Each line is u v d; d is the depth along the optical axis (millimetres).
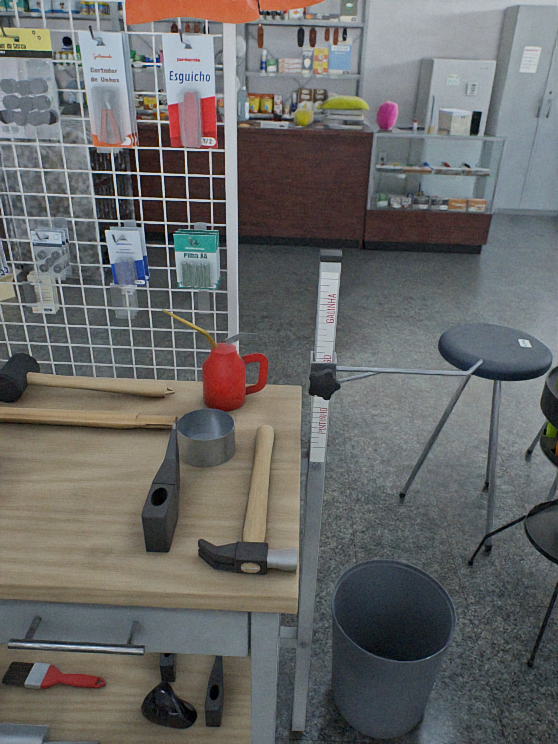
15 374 1030
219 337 3275
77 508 809
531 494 2167
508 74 5453
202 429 968
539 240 5236
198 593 690
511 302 3877
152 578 706
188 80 1068
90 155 3658
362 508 2074
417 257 4688
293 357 3086
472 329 1853
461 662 1556
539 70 5428
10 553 734
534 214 6071
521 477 2254
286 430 990
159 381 1124
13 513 797
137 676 1283
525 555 1899
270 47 5786
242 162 4524
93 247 3893
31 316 3454
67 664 1304
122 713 1211
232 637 763
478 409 2682
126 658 1320
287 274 4239
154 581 702
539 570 1845
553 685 1506
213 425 965
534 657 1538
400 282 4158
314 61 5491
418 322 3541
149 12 1013
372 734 1367
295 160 4502
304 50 5451
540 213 6064
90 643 723
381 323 3512
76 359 2997
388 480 2215
